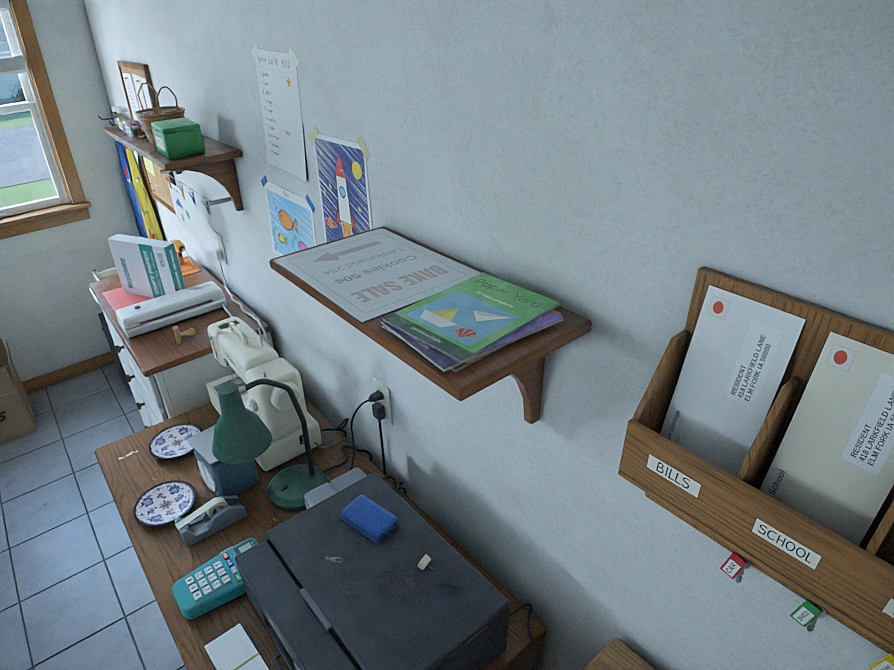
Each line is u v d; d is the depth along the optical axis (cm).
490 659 103.2
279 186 146.9
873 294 50.6
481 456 114.7
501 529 118.6
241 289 204.4
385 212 111.3
